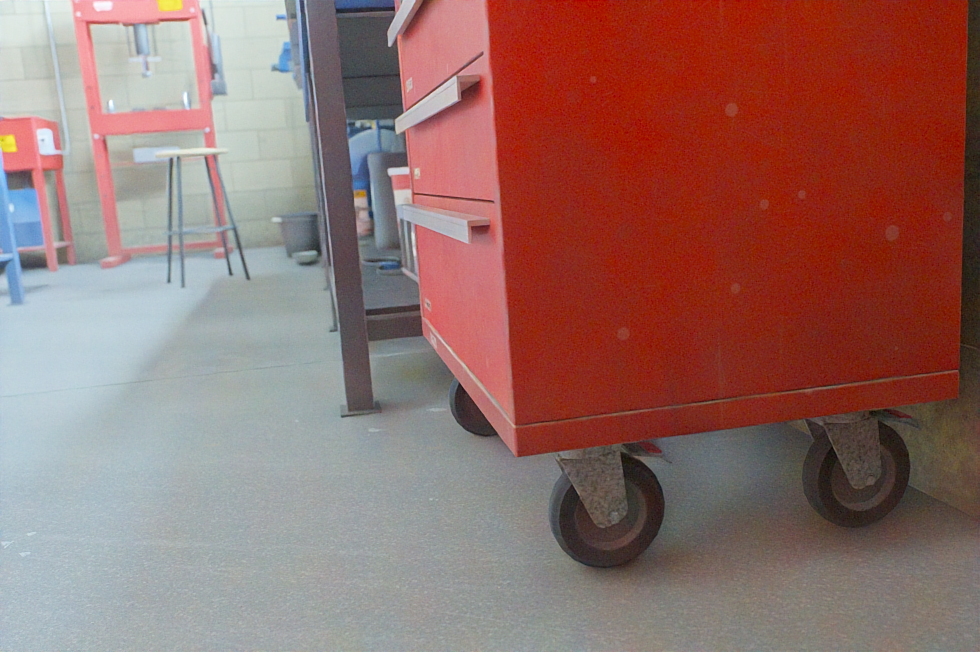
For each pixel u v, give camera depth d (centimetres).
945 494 102.7
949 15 81.7
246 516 114.5
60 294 402.5
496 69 74.3
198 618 88.1
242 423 159.8
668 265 80.2
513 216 76.6
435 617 84.9
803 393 85.0
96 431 161.5
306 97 303.6
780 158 80.6
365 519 110.6
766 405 84.4
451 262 107.7
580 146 76.8
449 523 107.4
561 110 75.9
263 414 165.1
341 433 149.0
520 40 74.3
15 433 164.2
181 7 532.7
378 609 87.3
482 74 78.0
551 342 79.1
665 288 80.5
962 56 82.6
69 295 395.5
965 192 94.5
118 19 527.0
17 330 297.8
